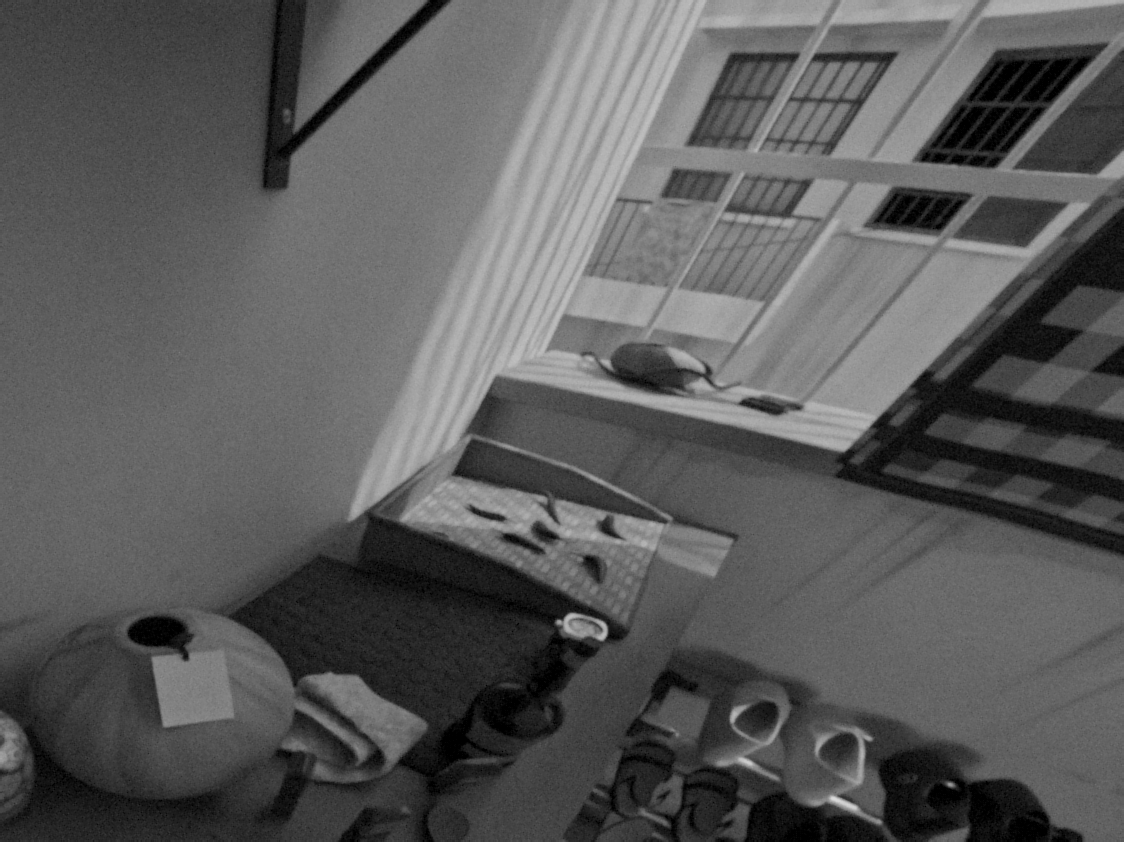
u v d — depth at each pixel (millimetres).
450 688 513
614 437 801
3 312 271
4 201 237
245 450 491
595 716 493
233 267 350
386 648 552
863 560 711
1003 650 672
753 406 712
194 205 302
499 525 731
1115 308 349
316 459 590
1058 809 740
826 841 896
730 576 832
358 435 622
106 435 370
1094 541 441
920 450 473
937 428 456
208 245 326
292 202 347
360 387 558
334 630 572
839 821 909
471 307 613
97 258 285
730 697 823
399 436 701
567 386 760
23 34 198
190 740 336
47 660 385
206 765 346
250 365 424
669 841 1170
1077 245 344
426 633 569
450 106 382
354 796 433
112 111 240
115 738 336
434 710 493
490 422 895
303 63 284
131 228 286
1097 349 368
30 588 414
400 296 502
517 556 677
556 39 410
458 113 393
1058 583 596
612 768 1247
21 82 209
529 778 445
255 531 597
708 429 688
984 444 443
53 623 459
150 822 416
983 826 673
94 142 244
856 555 712
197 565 559
